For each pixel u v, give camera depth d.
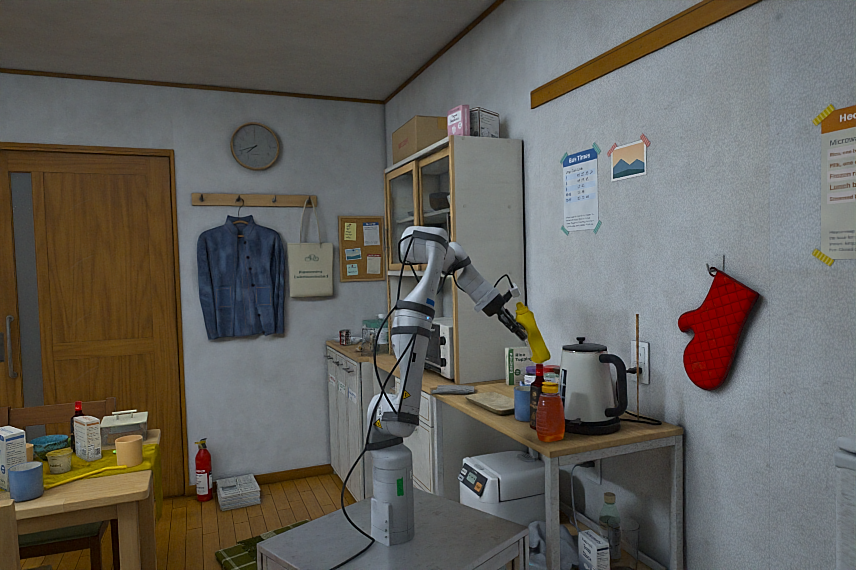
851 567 0.540
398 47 2.836
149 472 1.810
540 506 1.849
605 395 1.504
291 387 3.596
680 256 1.530
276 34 2.639
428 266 1.378
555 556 1.391
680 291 1.535
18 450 1.700
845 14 1.125
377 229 3.762
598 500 1.891
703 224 1.457
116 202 3.218
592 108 1.837
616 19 1.719
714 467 1.457
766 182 1.293
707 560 1.489
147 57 2.882
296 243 3.521
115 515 1.682
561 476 2.081
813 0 1.180
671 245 1.558
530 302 2.225
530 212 2.199
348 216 3.683
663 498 1.623
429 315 1.358
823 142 1.172
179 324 3.332
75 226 3.147
